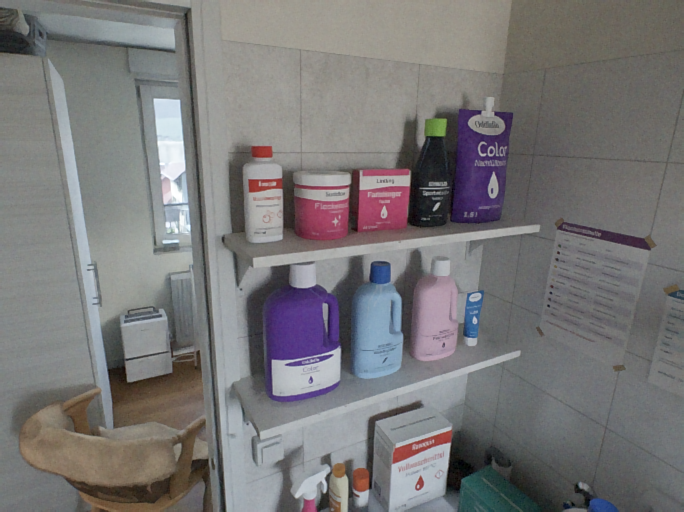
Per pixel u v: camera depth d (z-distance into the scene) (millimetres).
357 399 907
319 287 880
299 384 882
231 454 1010
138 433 2005
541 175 1058
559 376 1080
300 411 863
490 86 1111
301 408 873
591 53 921
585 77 935
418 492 1179
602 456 1005
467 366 1048
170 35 2548
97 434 1866
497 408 1278
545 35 1008
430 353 1056
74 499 2096
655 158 836
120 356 3462
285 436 1084
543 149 1044
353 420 1183
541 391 1133
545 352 1108
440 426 1158
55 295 1830
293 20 834
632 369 922
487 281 1253
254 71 821
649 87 830
